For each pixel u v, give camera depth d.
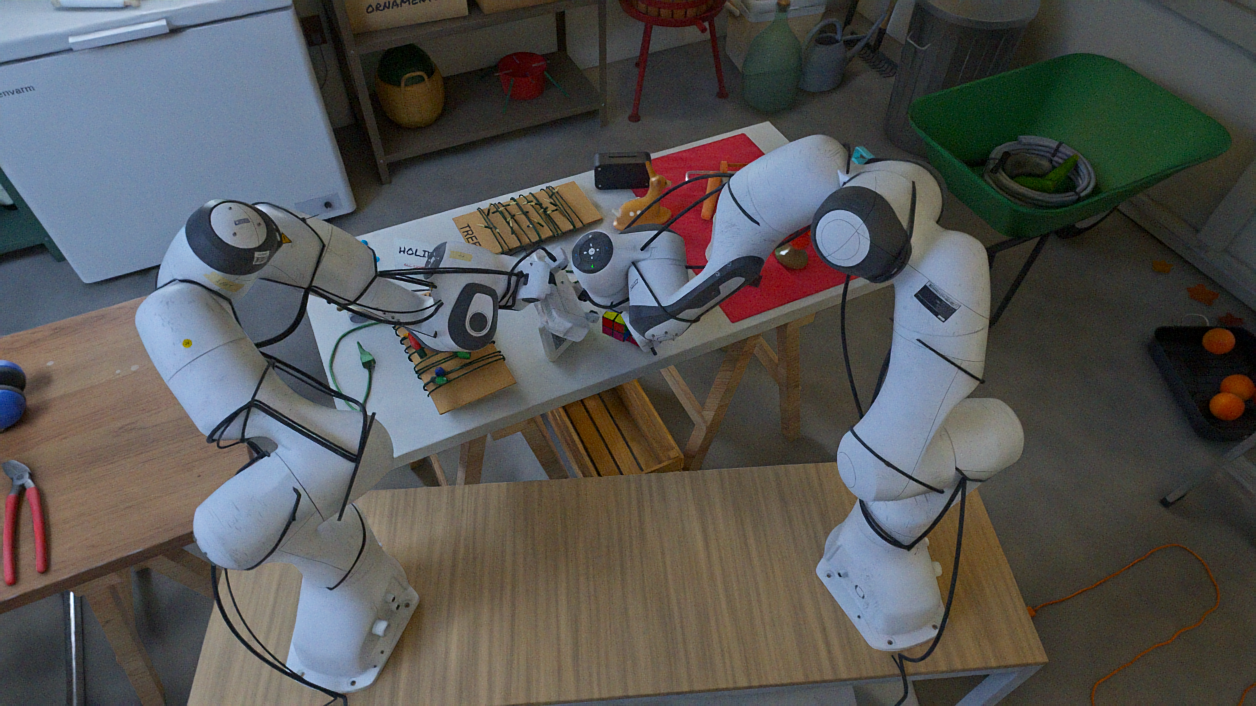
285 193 2.687
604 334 1.562
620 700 1.183
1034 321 2.611
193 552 2.039
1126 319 2.623
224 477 1.340
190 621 1.922
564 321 1.338
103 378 1.473
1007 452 1.023
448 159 3.135
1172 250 2.848
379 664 1.179
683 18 2.987
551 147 3.196
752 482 1.401
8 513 1.273
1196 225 2.761
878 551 1.180
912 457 0.984
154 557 1.413
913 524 1.107
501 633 1.220
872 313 2.624
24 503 1.302
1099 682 1.854
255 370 0.975
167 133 2.374
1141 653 1.899
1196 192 2.723
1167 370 2.413
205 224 0.966
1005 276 2.748
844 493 1.389
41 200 2.349
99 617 1.464
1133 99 2.528
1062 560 2.059
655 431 2.145
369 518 1.344
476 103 3.181
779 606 1.254
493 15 2.757
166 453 1.369
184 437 1.391
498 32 3.282
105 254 2.557
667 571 1.290
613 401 2.358
